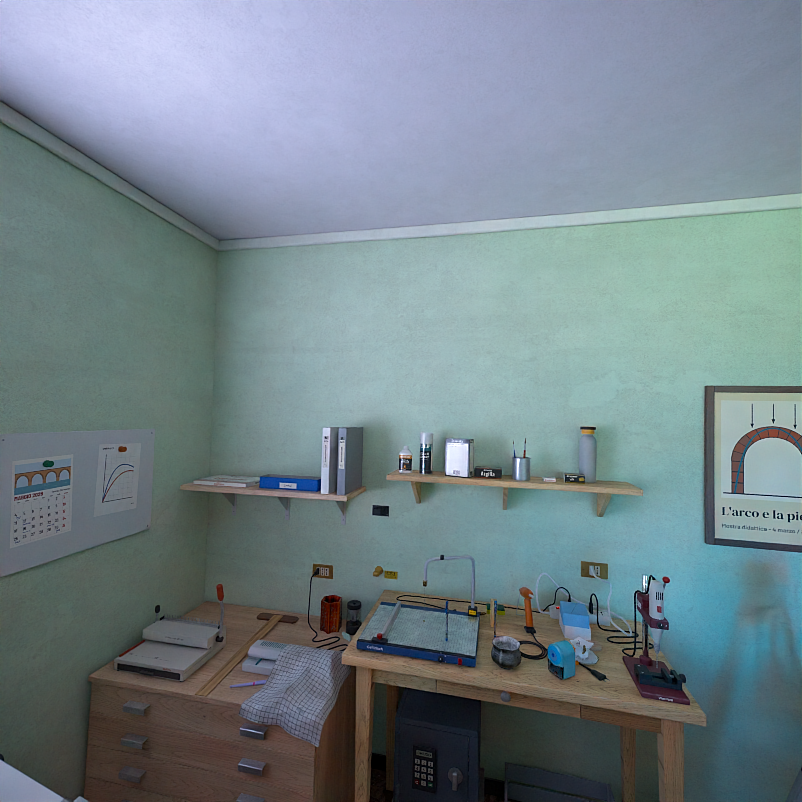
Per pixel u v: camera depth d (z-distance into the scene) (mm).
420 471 2073
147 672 1740
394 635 1678
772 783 1832
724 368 1920
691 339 1953
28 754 1568
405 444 2232
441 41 1145
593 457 1940
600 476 2017
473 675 1503
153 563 2095
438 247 2230
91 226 1754
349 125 1480
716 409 1904
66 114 1476
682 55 1178
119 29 1142
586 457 1944
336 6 1057
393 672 1629
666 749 1402
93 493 1766
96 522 1783
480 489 2138
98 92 1368
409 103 1370
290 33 1134
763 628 1855
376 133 1518
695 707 1378
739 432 1882
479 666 1557
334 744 1725
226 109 1421
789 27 1097
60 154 1609
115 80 1316
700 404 1936
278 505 2381
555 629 1843
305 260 2397
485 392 2150
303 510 2347
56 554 1627
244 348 2464
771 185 1807
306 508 2343
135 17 1106
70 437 1669
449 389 2191
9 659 1496
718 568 1899
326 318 2357
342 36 1138
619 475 1999
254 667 1775
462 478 1958
